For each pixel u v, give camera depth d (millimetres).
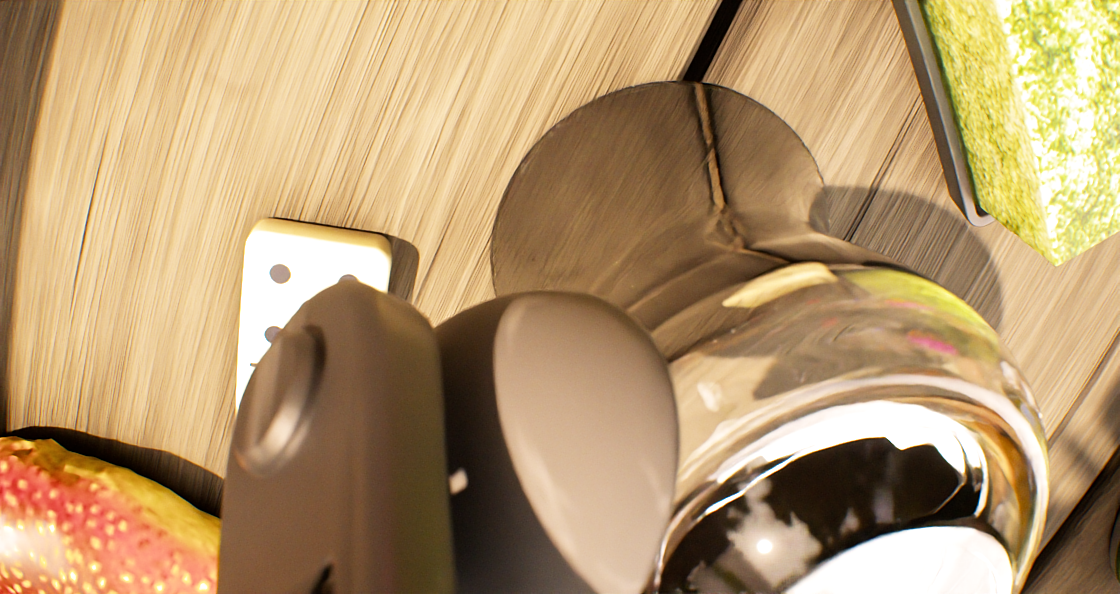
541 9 133
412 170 143
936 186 155
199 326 150
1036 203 122
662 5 135
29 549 135
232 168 138
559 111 141
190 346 152
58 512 138
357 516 53
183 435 160
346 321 65
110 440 159
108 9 123
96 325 147
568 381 68
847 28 140
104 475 147
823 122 147
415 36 133
